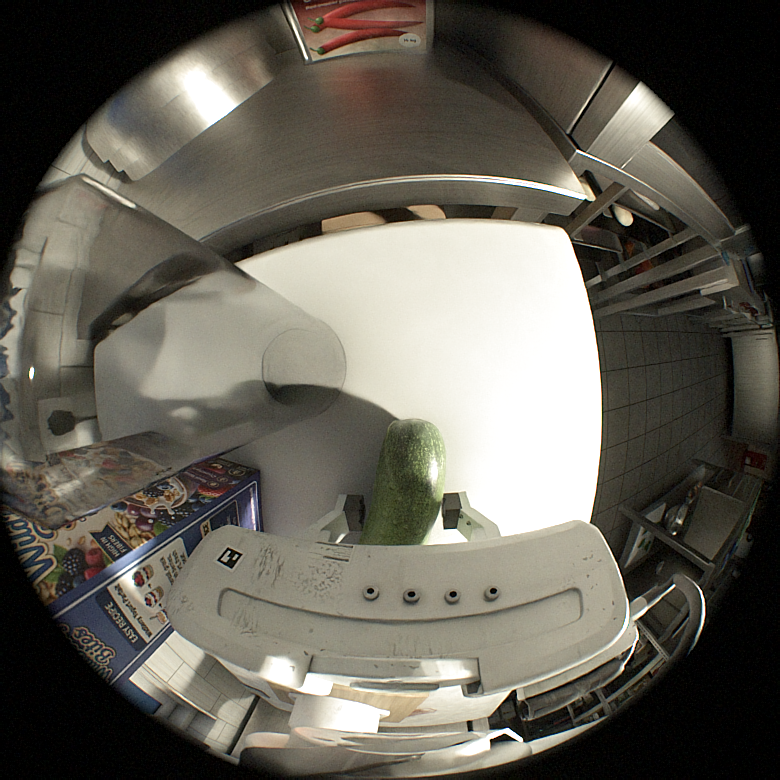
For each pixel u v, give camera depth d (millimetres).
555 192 145
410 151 148
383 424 161
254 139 157
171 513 85
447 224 151
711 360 781
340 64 140
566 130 113
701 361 809
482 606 63
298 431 165
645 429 914
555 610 52
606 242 465
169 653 169
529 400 152
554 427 152
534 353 151
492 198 175
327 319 160
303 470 166
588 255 584
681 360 850
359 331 159
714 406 789
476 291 152
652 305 705
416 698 167
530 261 147
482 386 155
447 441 158
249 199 161
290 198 158
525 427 153
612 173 129
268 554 91
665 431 892
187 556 82
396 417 160
